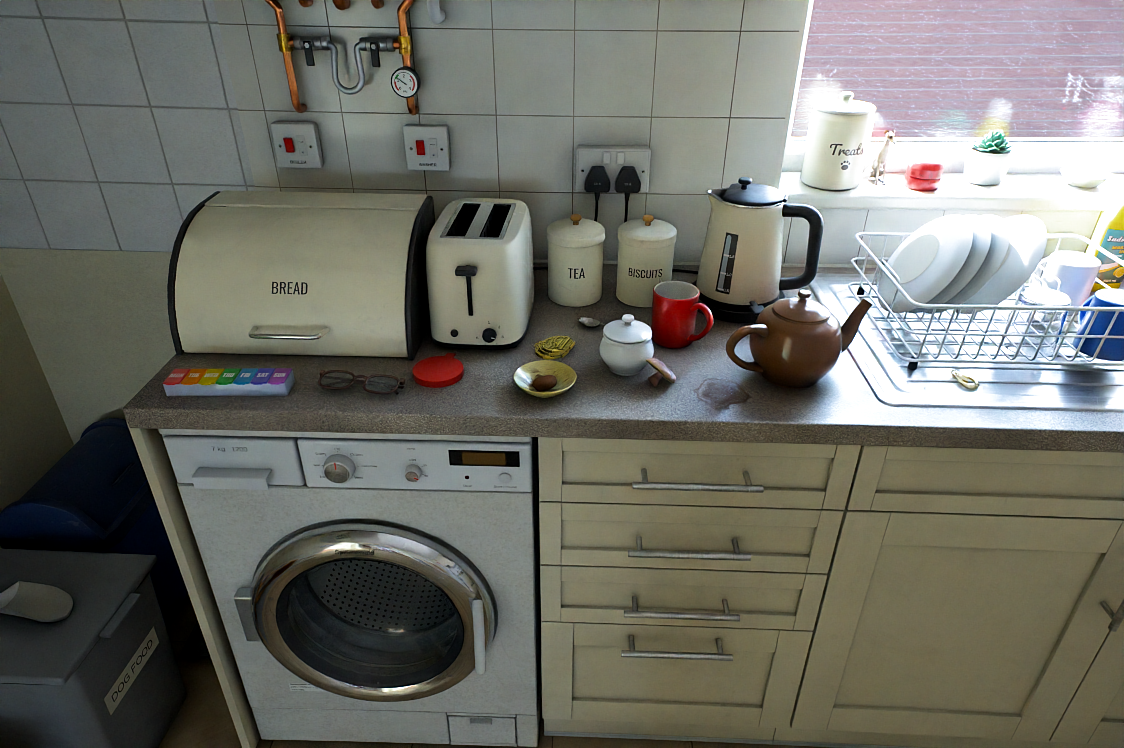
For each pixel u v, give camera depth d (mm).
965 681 1427
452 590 1304
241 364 1239
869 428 1101
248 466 1230
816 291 1486
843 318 1389
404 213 1303
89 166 1555
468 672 1422
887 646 1386
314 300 1227
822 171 1517
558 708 1503
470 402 1144
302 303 1228
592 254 1384
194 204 1588
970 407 1138
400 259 1234
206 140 1517
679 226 1568
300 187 1553
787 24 1365
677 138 1475
